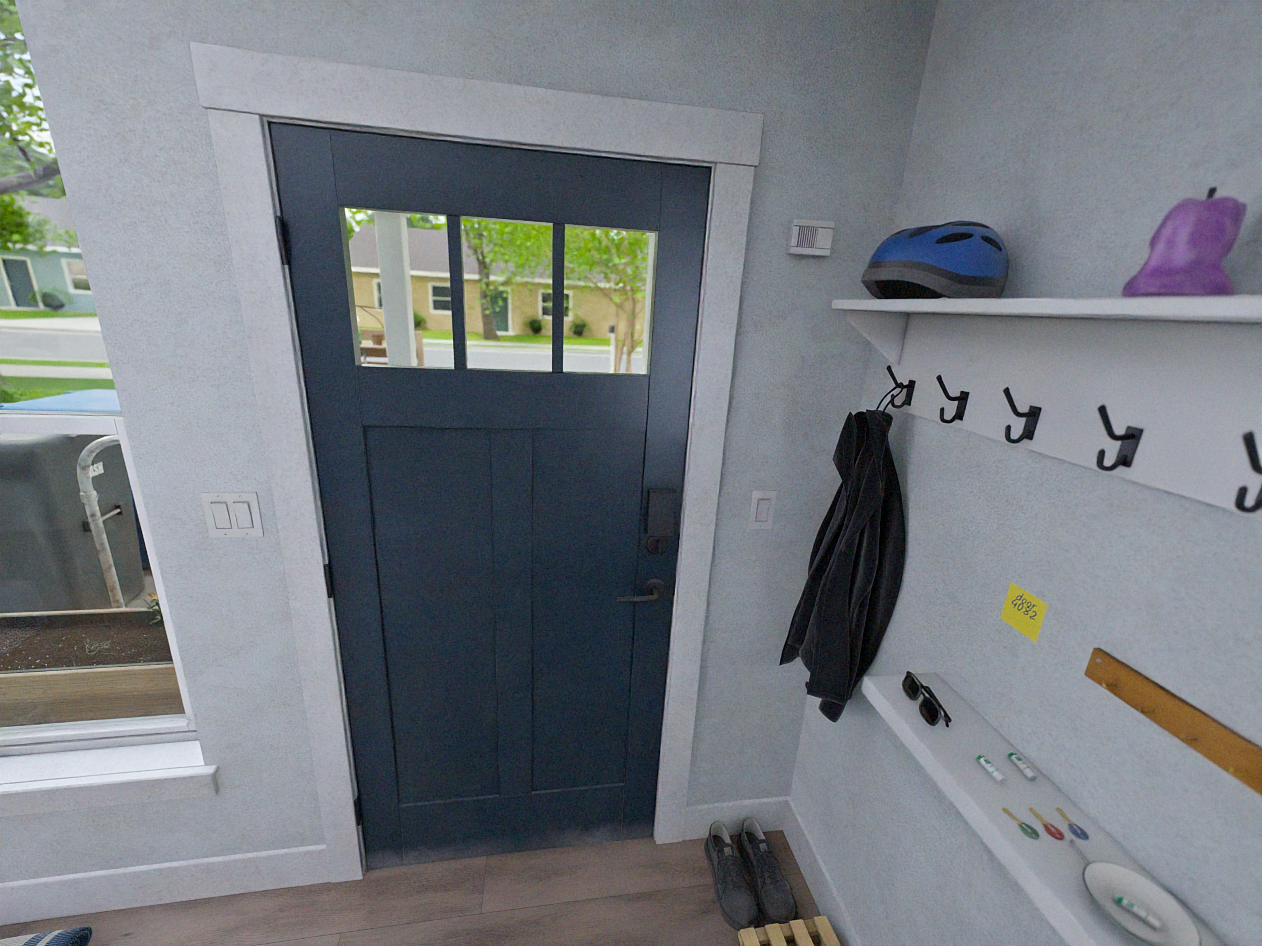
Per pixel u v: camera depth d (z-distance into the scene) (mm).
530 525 1409
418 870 1694
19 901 1502
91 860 1514
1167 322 730
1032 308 722
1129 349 775
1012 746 976
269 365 1182
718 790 1800
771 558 1552
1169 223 641
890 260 932
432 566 1412
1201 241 625
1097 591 835
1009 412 968
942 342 1128
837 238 1301
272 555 1329
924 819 1209
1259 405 639
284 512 1284
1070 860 777
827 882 1590
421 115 1081
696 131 1165
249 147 1059
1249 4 669
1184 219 631
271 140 1083
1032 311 722
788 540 1542
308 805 1569
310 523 1302
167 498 1251
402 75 1057
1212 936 695
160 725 1513
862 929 1444
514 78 1103
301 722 1483
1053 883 744
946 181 1146
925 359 1177
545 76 1110
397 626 1449
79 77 1005
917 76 1218
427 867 1704
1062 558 890
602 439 1376
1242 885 672
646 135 1152
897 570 1264
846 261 1321
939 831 1164
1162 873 755
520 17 1075
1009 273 991
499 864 1723
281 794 1544
